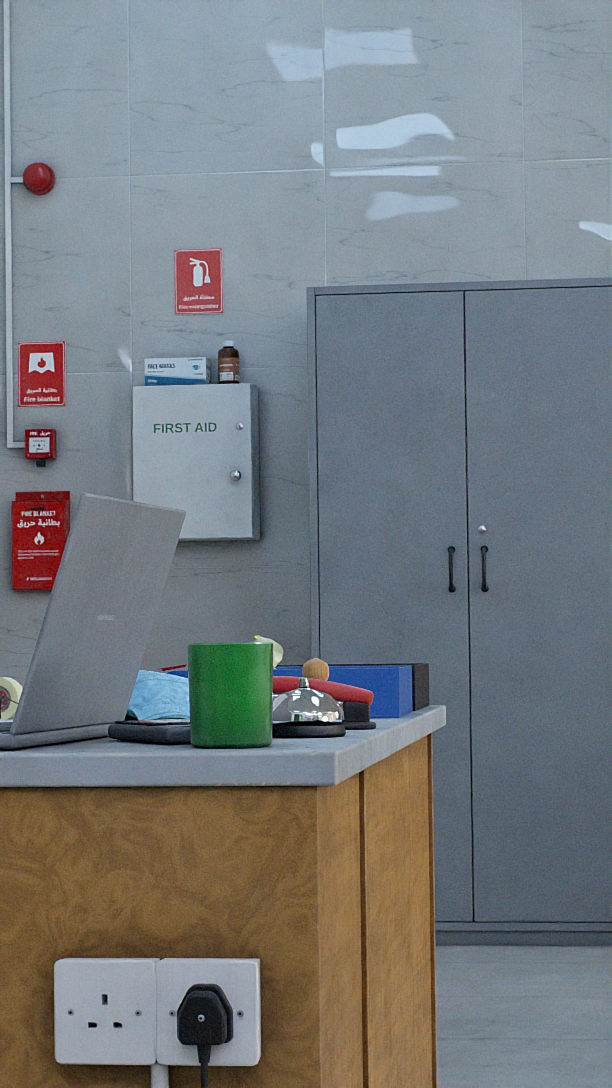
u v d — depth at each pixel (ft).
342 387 22.019
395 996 9.203
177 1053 6.767
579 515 21.701
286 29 23.621
